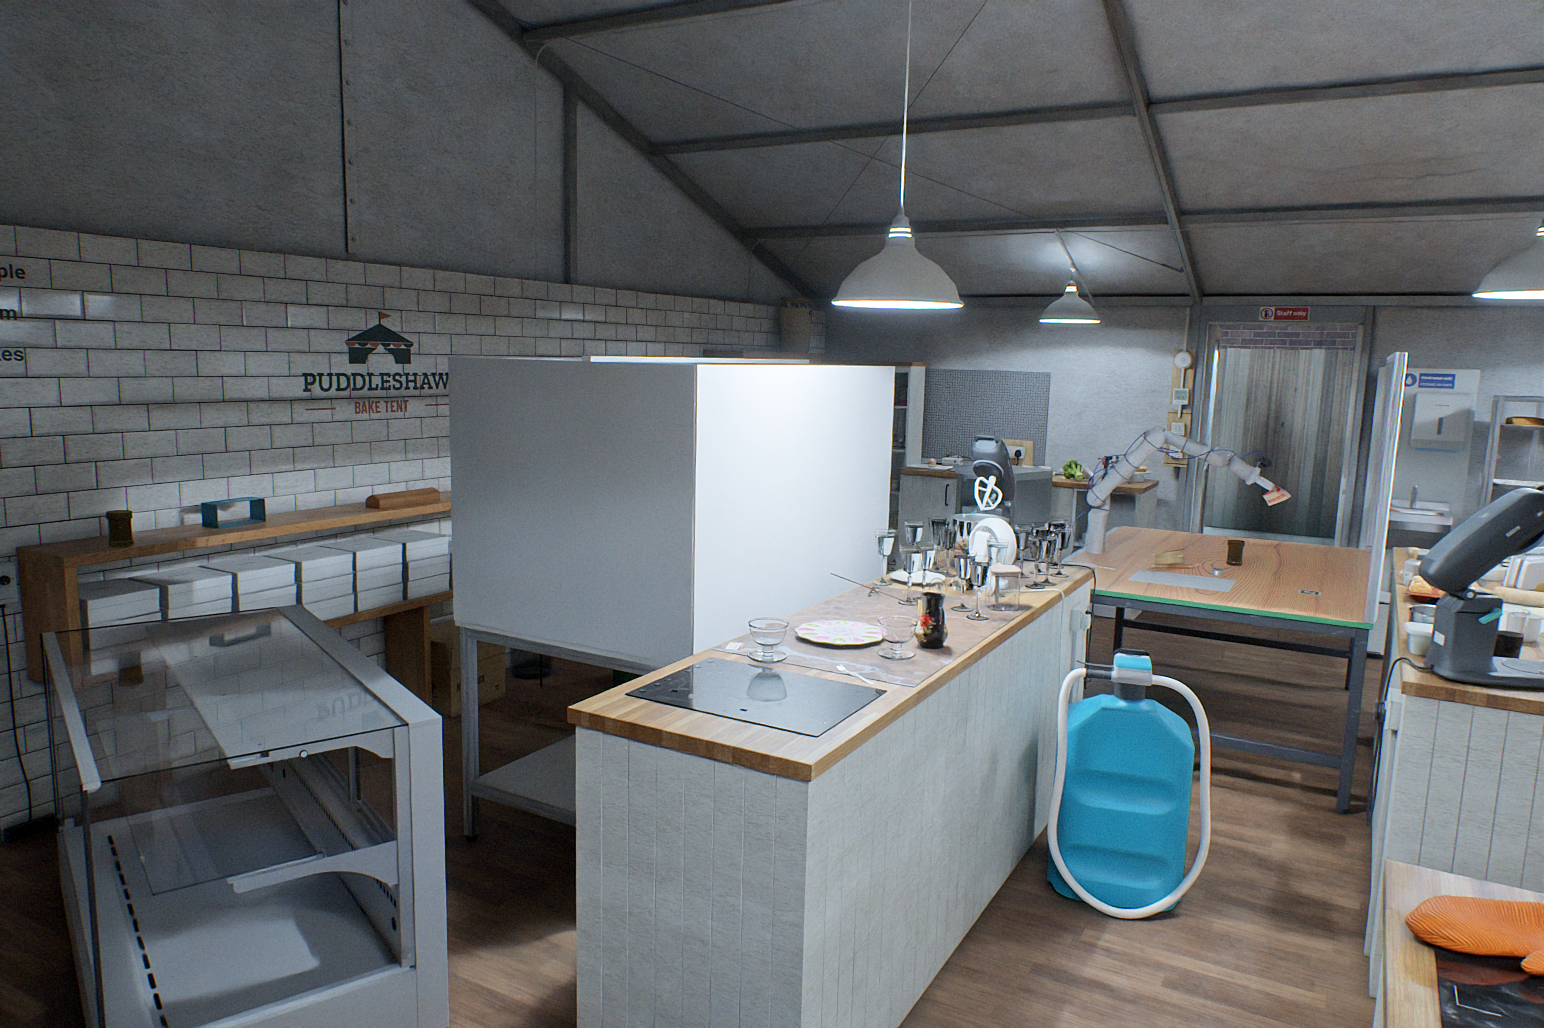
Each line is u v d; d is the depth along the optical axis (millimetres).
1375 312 6818
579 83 6012
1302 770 4613
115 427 3845
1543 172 5151
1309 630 4154
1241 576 4881
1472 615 2792
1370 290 6762
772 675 2701
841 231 7273
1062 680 3996
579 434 3254
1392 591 4732
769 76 5596
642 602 3212
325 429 4616
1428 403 6521
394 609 4669
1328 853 3830
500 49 5509
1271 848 3858
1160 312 7455
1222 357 10188
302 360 4485
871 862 2494
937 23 4899
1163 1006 2892
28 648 3639
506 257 5693
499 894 3392
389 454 4930
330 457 4652
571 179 6018
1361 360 6839
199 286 4065
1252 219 6023
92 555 3530
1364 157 5305
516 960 3029
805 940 2213
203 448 4142
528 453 3366
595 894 2479
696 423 3043
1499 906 1549
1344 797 4166
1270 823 4069
